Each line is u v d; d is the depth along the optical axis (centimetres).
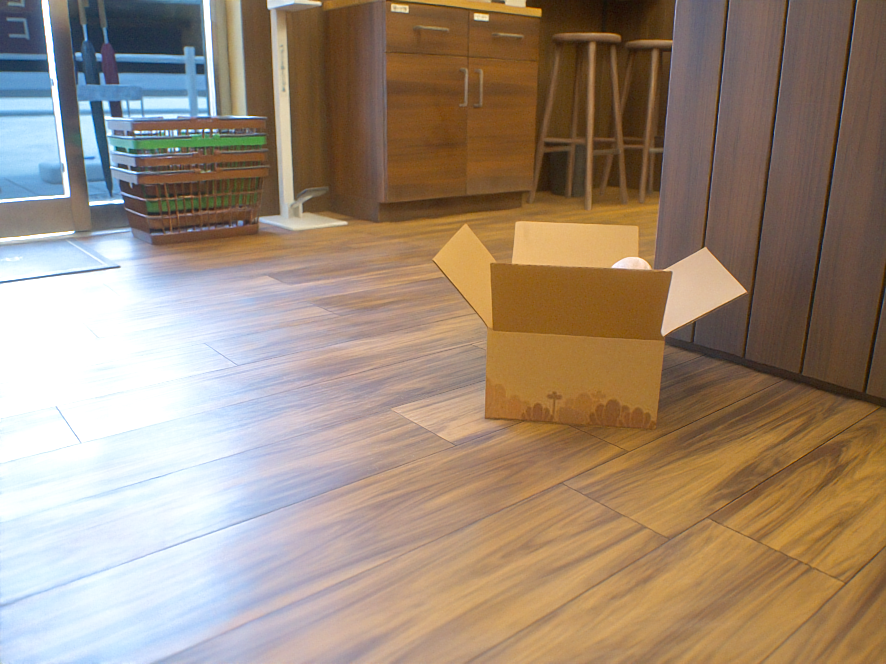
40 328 141.3
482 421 101.9
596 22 367.4
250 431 98.0
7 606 62.6
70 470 86.6
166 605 63.5
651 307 91.3
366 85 259.2
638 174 383.5
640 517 78.3
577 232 130.8
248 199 239.2
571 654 58.4
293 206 269.9
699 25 117.3
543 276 90.2
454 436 97.2
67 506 78.8
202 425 99.6
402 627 61.4
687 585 67.0
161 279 181.5
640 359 96.6
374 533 75.0
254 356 127.0
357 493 82.7
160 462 89.1
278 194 279.6
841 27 100.4
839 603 64.2
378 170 262.8
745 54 112.2
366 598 65.0
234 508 79.2
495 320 97.2
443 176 275.5
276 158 275.5
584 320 94.7
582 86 371.8
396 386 114.2
